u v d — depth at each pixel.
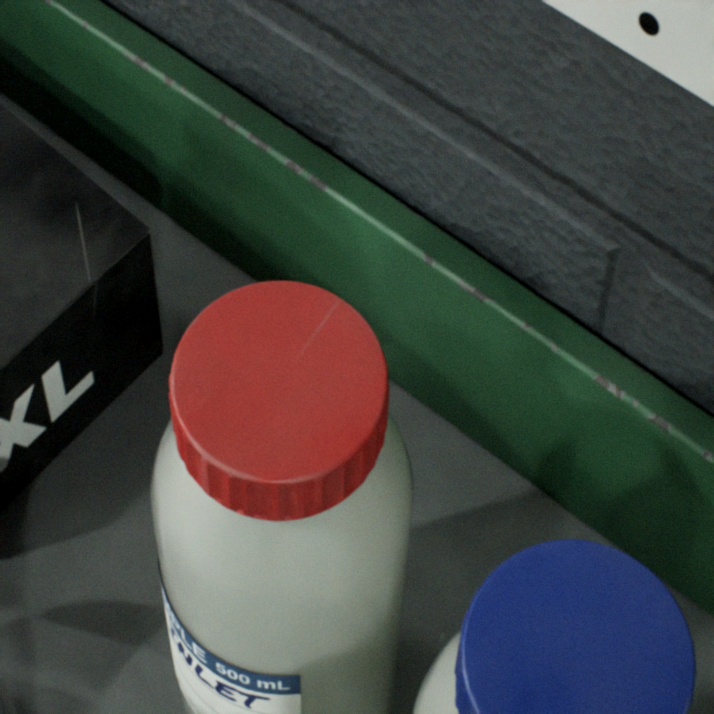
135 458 0.562
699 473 0.488
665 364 0.496
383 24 0.489
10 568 0.536
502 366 0.527
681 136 0.430
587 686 0.343
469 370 0.542
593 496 0.537
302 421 0.379
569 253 0.496
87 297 0.523
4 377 0.506
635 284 0.483
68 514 0.549
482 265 0.518
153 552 0.542
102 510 0.550
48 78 0.622
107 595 0.532
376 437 0.382
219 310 0.397
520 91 0.465
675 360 0.492
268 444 0.375
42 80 0.626
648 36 0.387
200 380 0.385
